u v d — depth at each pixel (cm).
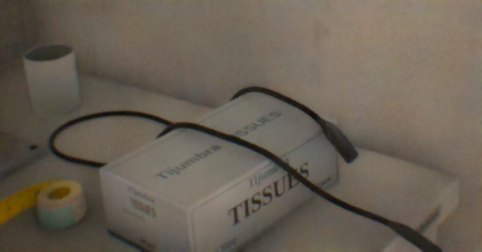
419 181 79.7
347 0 83.8
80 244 73.5
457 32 78.4
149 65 101.9
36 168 85.4
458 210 84.2
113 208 72.8
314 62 88.4
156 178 70.5
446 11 78.3
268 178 72.7
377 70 84.4
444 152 83.1
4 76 105.9
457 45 78.8
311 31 87.4
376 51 83.8
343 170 82.1
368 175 81.1
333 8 85.0
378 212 75.5
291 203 75.5
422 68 81.5
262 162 72.0
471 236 84.3
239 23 92.3
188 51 97.7
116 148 88.2
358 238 72.2
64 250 72.9
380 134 86.6
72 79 95.4
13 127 93.6
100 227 75.7
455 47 78.9
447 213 79.6
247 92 82.6
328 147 77.9
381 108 85.5
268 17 89.9
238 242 71.4
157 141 76.1
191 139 76.2
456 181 80.1
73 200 75.8
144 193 69.3
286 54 90.1
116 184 71.5
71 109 96.0
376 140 87.1
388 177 80.6
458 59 79.1
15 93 101.4
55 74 93.9
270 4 89.2
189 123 76.7
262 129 77.1
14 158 85.7
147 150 74.8
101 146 88.8
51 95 94.5
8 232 75.7
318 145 76.8
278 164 72.0
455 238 85.4
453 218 84.8
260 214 72.7
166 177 70.6
